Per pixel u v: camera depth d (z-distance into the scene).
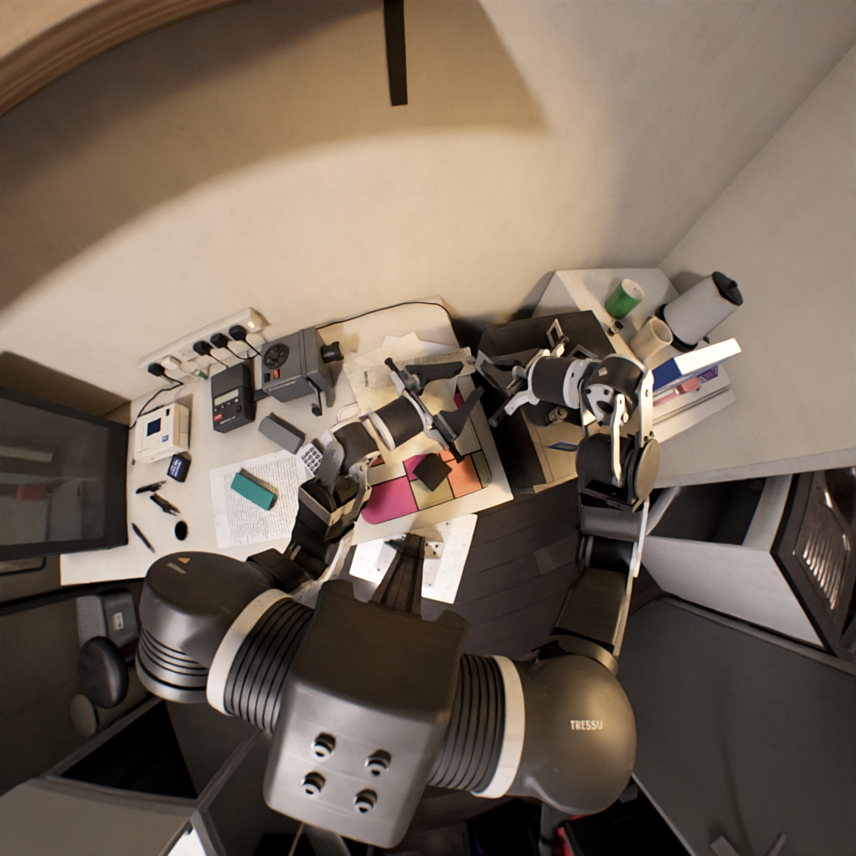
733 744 0.297
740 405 0.592
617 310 0.600
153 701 0.647
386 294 0.661
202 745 0.643
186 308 0.445
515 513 1.285
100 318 0.341
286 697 0.088
